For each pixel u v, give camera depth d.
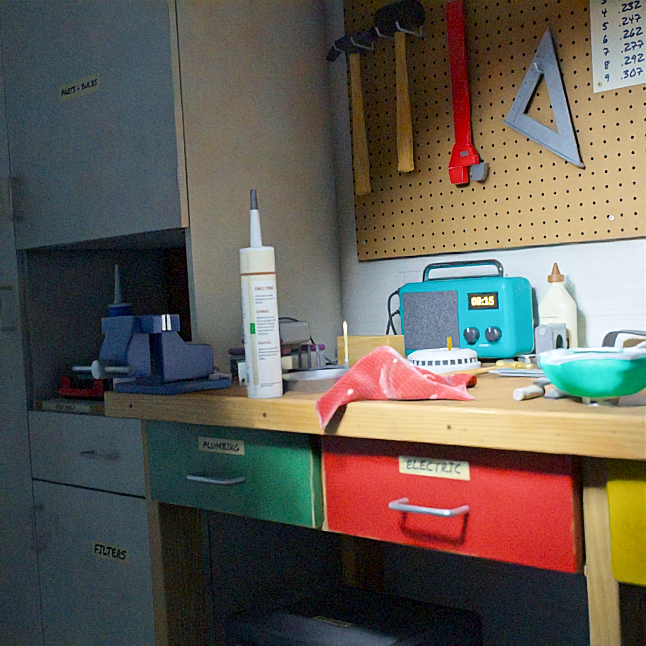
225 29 1.992
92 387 2.303
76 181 2.153
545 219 1.824
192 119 1.932
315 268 2.162
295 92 2.126
